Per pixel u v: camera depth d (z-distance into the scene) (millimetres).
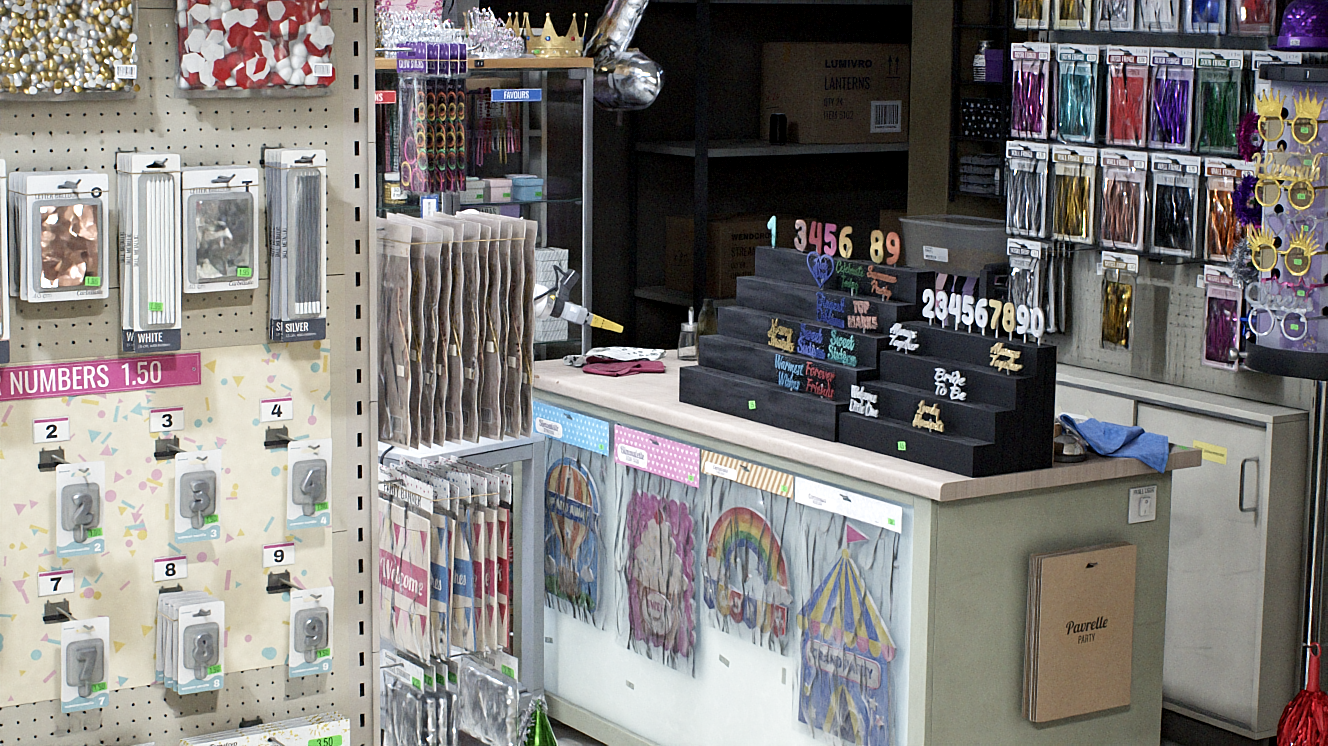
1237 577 5650
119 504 3516
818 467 4843
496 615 3826
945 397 4715
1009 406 4593
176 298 3409
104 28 3325
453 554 3778
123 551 3530
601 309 9245
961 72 7635
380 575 3894
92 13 3315
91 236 3329
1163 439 4882
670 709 5418
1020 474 4598
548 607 5849
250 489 3628
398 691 3860
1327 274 5247
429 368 3734
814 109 9142
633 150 9171
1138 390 5851
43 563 3465
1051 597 4684
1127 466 4751
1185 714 5801
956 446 4575
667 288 9263
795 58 9212
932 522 4559
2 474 3413
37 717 3493
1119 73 5825
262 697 3688
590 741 5849
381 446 5517
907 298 4975
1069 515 4752
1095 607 4753
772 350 5158
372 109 3646
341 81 3617
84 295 3350
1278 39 5133
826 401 4912
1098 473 4710
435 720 3826
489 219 3801
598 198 9168
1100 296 6110
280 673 3699
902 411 4789
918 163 7777
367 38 3631
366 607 3765
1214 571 5711
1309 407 5555
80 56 3314
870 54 9245
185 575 3587
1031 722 4774
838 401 4914
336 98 3617
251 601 3654
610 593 5598
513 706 3877
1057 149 6025
